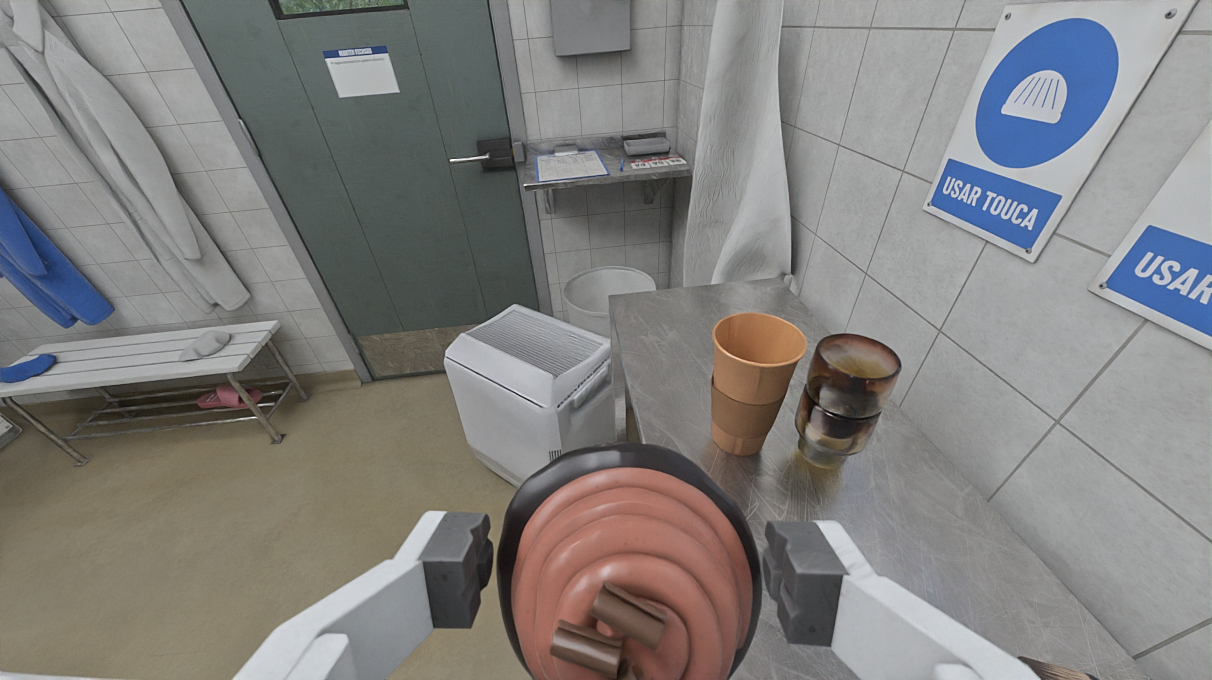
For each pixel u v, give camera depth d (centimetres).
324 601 7.6
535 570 9.0
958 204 47.7
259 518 156.9
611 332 82.4
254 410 175.3
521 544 9.8
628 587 7.9
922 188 52.7
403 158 154.6
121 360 167.7
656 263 189.2
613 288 186.1
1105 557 37.7
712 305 74.7
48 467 184.1
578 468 10.1
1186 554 32.5
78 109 129.3
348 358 205.3
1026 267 41.7
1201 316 30.1
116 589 139.6
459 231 172.7
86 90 127.1
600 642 7.6
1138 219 32.9
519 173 160.6
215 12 126.3
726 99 79.0
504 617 10.3
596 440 134.2
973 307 47.6
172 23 126.5
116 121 132.8
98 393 204.8
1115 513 36.6
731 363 41.3
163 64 132.5
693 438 51.8
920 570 38.2
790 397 56.1
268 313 187.2
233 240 166.8
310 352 201.3
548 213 171.0
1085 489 38.7
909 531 41.1
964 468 51.0
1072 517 40.0
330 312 188.8
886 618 7.2
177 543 151.2
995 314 45.2
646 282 173.6
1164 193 31.3
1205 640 32.0
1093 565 38.7
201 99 138.8
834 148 68.5
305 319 190.6
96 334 186.0
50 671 122.0
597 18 128.6
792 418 53.2
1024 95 39.9
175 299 179.4
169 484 172.3
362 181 158.1
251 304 183.9
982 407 47.9
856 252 66.0
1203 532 31.4
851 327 69.1
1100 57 34.1
